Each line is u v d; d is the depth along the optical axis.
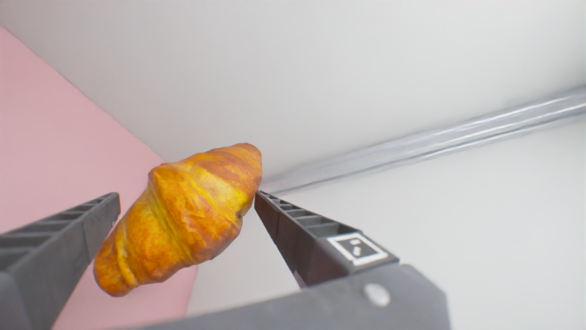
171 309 0.367
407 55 0.262
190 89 0.316
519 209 0.253
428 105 0.319
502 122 0.299
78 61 0.277
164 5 0.226
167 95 0.324
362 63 0.275
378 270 0.056
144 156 0.406
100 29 0.244
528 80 0.270
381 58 0.268
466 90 0.293
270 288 0.353
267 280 0.365
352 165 0.391
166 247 0.118
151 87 0.313
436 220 0.298
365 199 0.378
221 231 0.130
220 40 0.259
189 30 0.249
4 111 0.225
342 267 0.069
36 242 0.063
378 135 0.375
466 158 0.332
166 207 0.114
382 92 0.308
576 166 0.246
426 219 0.306
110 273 0.111
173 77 0.300
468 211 0.284
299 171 0.446
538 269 0.210
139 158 0.394
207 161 0.142
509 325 0.195
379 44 0.254
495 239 0.248
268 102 0.332
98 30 0.245
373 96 0.314
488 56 0.251
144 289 0.334
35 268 0.052
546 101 0.283
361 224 0.352
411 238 0.301
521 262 0.221
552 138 0.282
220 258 0.445
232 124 0.369
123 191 0.349
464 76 0.276
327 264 0.076
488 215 0.268
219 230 0.129
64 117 0.287
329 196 0.419
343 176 0.415
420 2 0.214
